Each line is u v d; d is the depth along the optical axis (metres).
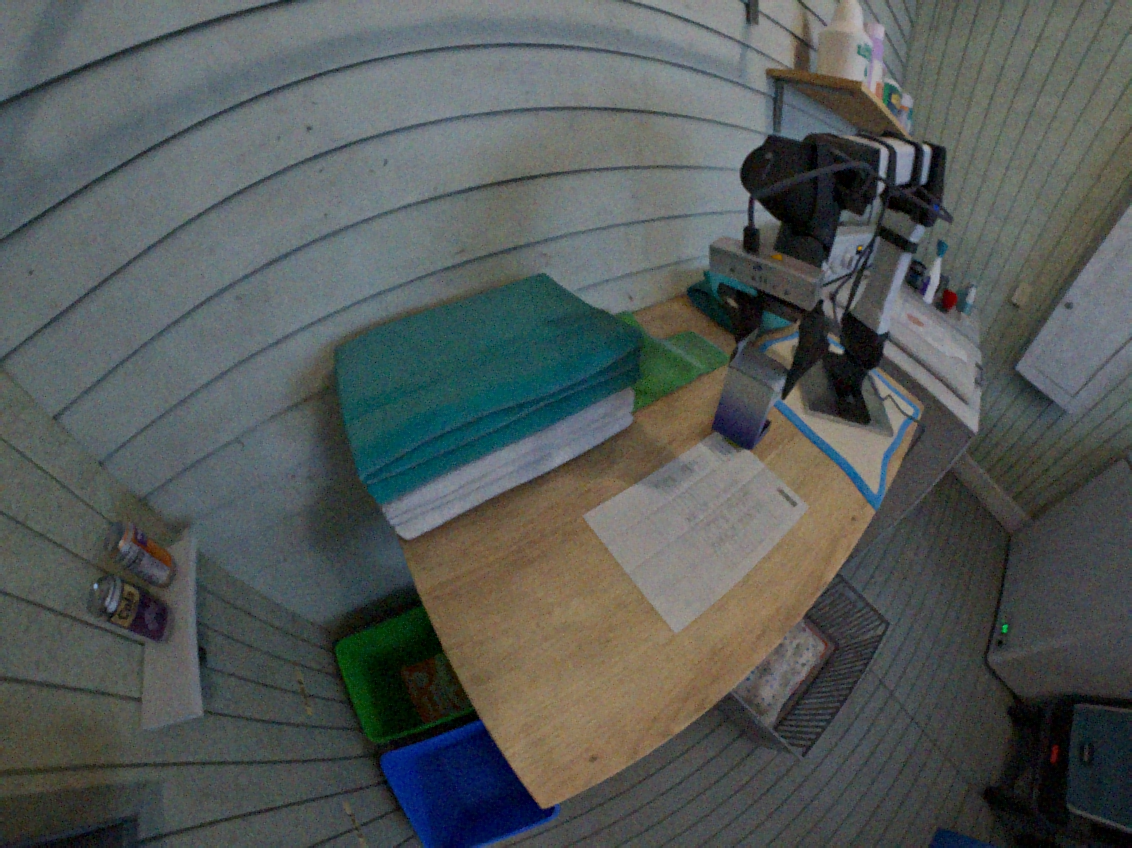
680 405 0.550
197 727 0.219
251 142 0.229
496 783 0.711
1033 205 0.464
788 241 0.259
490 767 0.753
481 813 0.624
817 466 0.447
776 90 0.520
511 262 0.550
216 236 0.270
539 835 0.572
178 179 0.192
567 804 0.657
